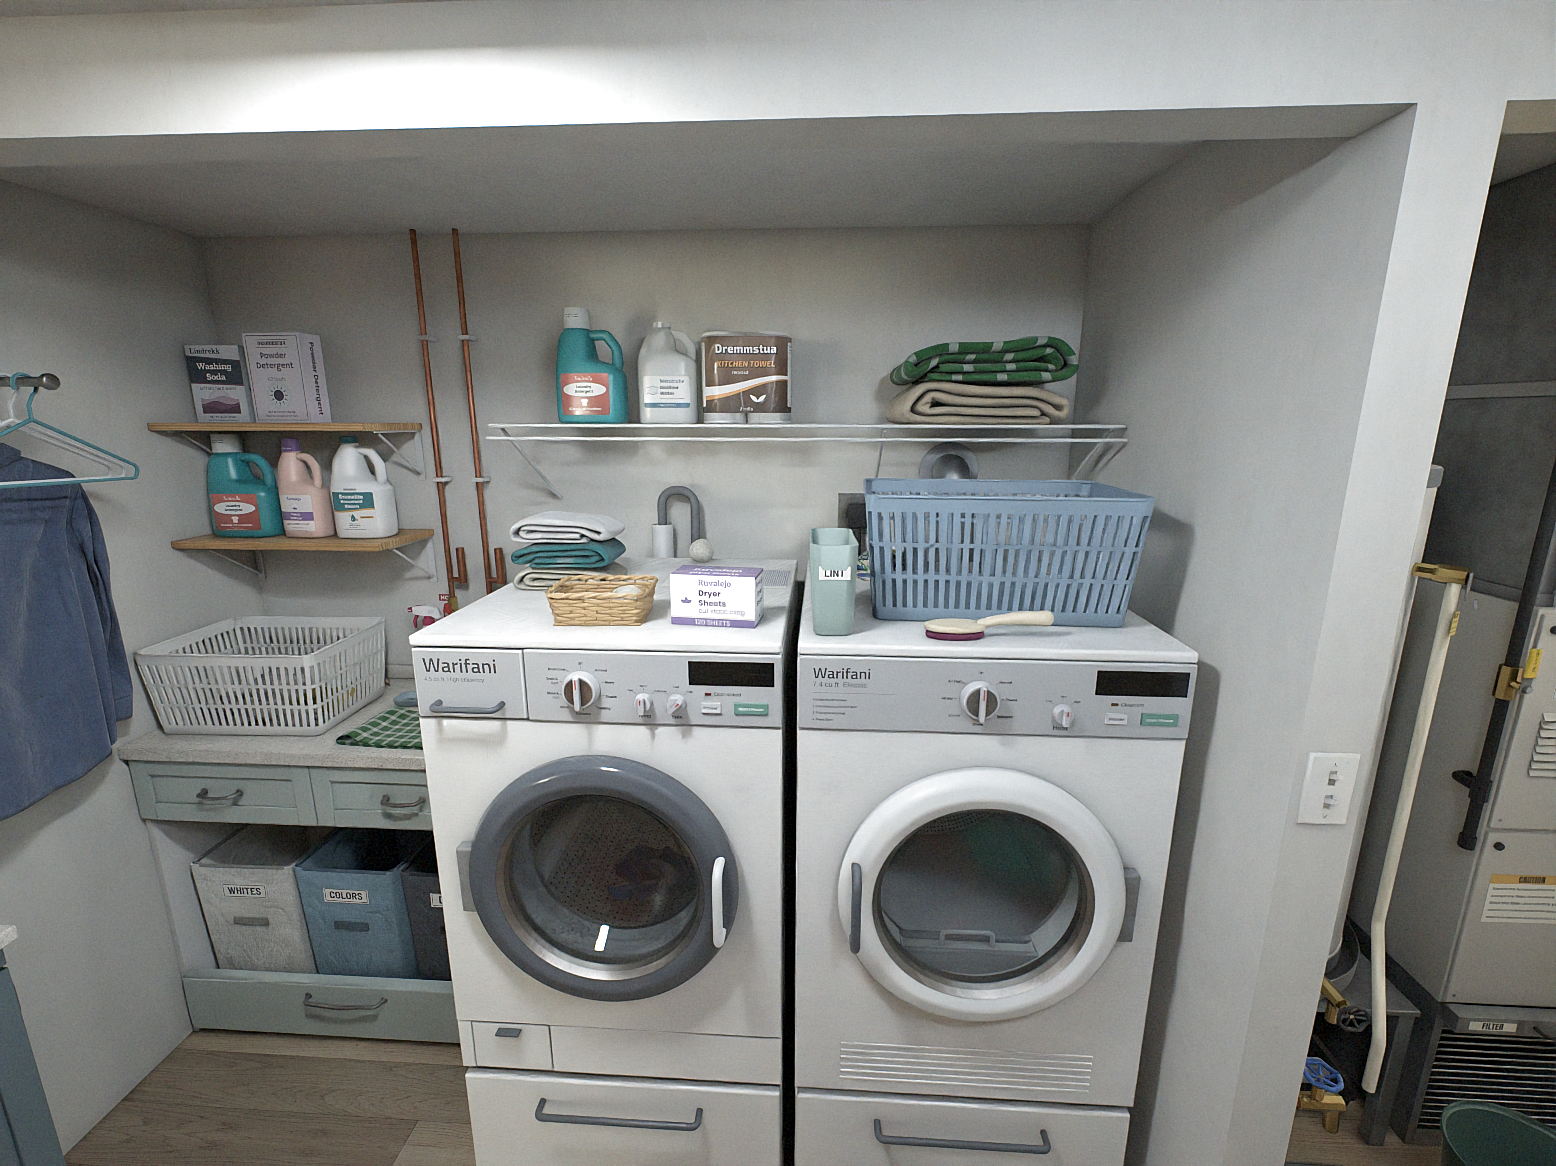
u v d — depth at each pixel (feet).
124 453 5.730
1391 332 2.829
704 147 3.093
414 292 6.381
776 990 4.461
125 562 5.752
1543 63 2.593
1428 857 5.267
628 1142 4.821
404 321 6.445
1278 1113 3.709
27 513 4.753
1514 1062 5.934
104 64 2.911
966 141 3.022
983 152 4.337
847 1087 4.597
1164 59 2.667
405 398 6.606
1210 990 3.947
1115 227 5.406
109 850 5.657
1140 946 4.222
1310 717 3.212
